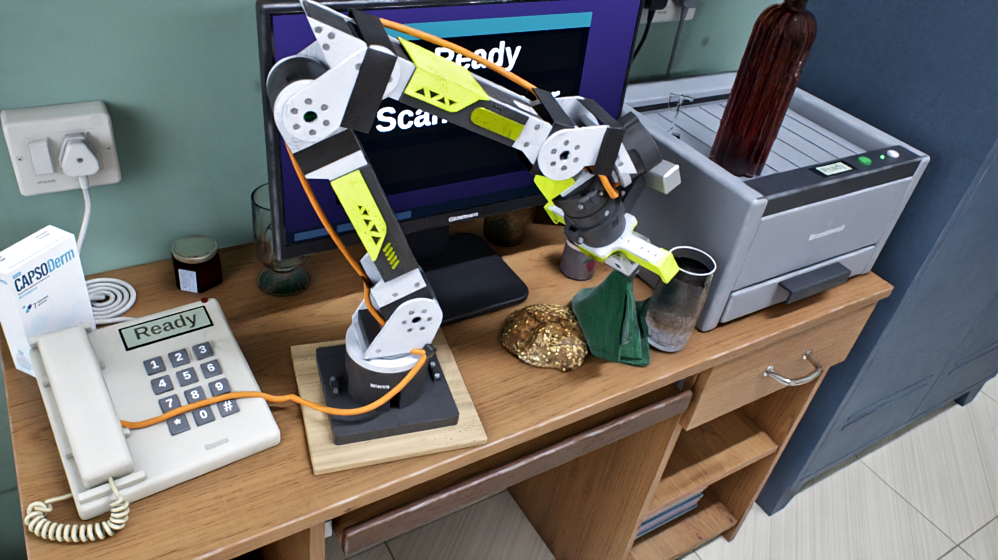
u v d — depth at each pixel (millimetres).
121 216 976
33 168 846
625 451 1285
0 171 867
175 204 1006
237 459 783
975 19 1148
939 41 1200
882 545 1728
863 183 1059
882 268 1369
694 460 1425
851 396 1517
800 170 1023
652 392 1091
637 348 996
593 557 1452
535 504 1611
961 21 1165
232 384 821
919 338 1532
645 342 1002
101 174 891
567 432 1006
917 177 1136
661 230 1089
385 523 845
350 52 592
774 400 1472
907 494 1863
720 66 1432
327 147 635
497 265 1113
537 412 901
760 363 1141
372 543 855
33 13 795
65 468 720
